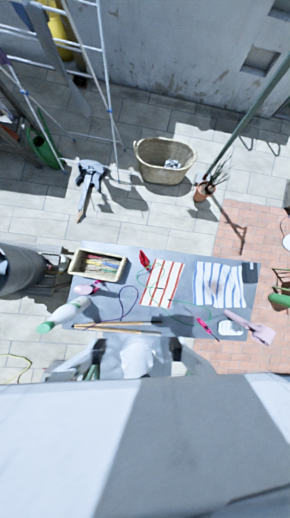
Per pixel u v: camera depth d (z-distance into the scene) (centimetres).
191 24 95.2
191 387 6.3
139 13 93.4
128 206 132.4
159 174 118.1
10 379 115.5
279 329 146.4
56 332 125.8
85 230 128.6
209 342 139.1
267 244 146.0
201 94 132.9
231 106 139.7
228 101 135.9
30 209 124.2
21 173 123.8
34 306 124.2
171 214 136.3
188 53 108.3
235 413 5.3
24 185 123.8
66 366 7.9
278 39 97.1
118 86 132.2
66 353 126.3
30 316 123.8
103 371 58.3
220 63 111.6
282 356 146.5
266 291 145.6
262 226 145.2
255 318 143.8
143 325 51.4
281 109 140.7
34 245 81.5
